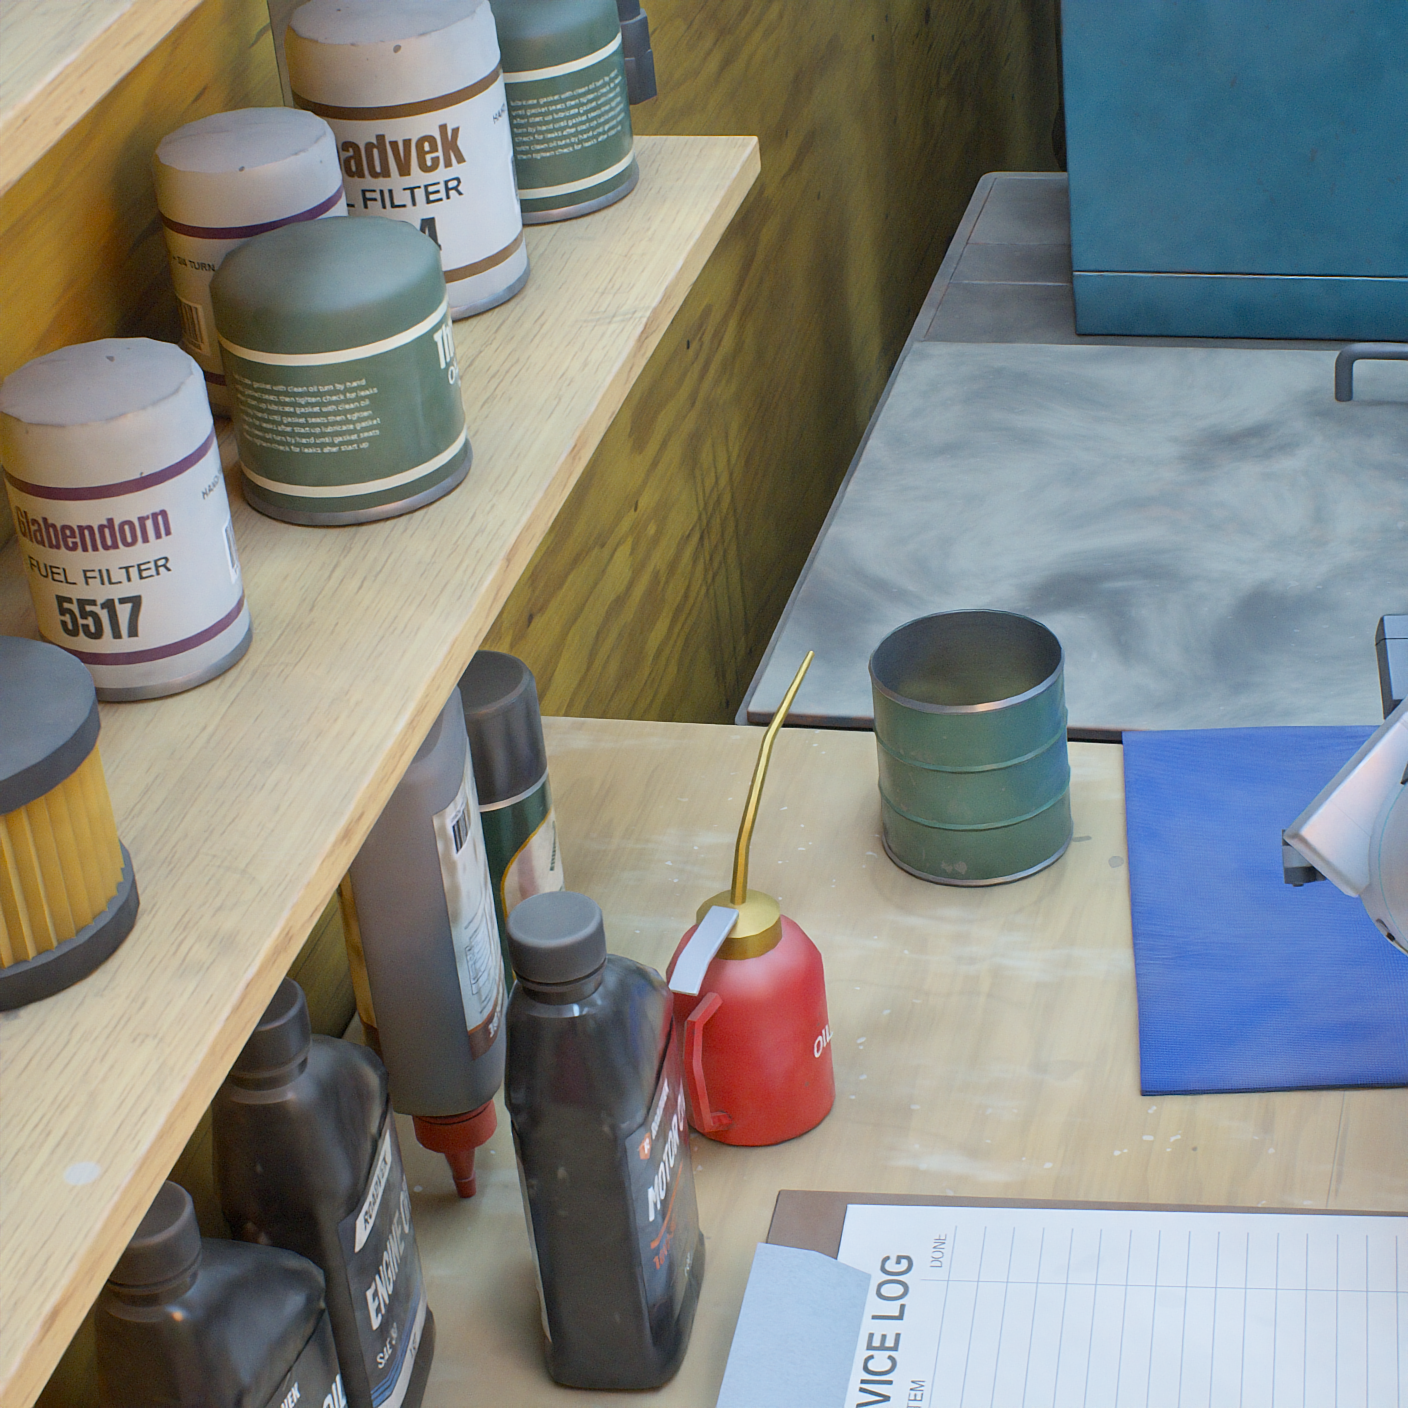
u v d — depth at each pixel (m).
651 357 2.275
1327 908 1.750
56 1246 0.997
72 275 1.431
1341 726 1.896
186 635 1.256
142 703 1.263
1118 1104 1.635
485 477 1.392
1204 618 2.071
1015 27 3.501
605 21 1.585
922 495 2.241
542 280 1.555
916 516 2.217
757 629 2.585
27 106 0.924
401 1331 1.467
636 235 1.589
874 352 2.930
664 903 1.817
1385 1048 1.645
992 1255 1.543
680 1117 1.501
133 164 1.483
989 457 2.277
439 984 1.505
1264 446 2.254
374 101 1.468
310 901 1.154
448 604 1.304
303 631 1.297
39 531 1.235
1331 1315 1.487
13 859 1.085
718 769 1.925
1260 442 2.259
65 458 1.211
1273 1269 1.516
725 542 2.482
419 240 1.360
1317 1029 1.663
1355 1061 1.639
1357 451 2.235
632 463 2.244
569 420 1.429
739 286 2.485
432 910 1.485
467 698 1.622
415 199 1.492
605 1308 1.470
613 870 1.848
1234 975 1.708
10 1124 1.050
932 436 2.311
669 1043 1.477
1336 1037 1.656
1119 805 1.855
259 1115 1.368
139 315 1.498
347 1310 1.416
